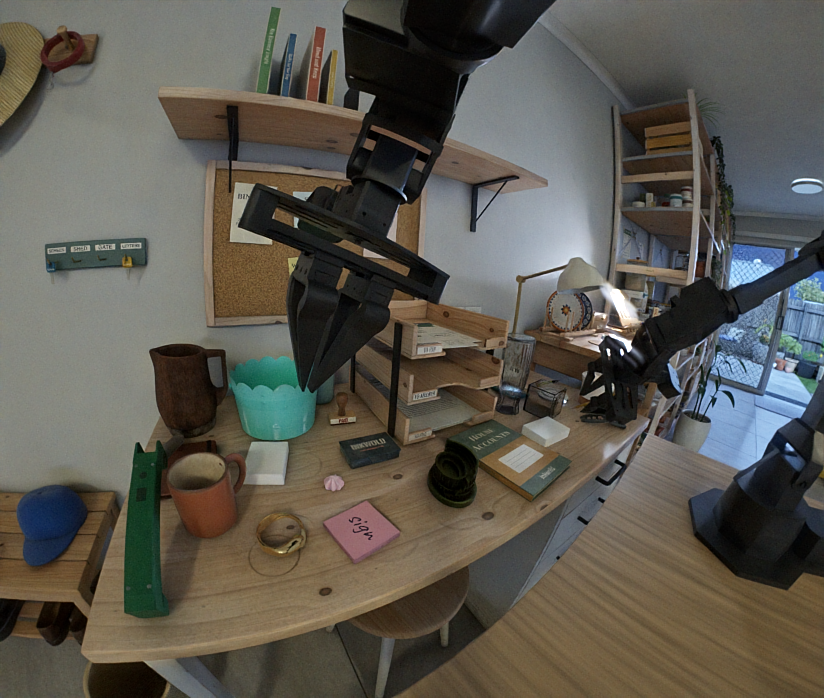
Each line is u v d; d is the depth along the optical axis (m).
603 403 0.381
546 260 1.192
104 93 0.411
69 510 0.431
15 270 0.405
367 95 0.702
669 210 1.132
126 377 0.593
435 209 0.885
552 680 0.134
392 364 0.571
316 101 0.505
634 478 0.383
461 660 0.166
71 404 0.528
